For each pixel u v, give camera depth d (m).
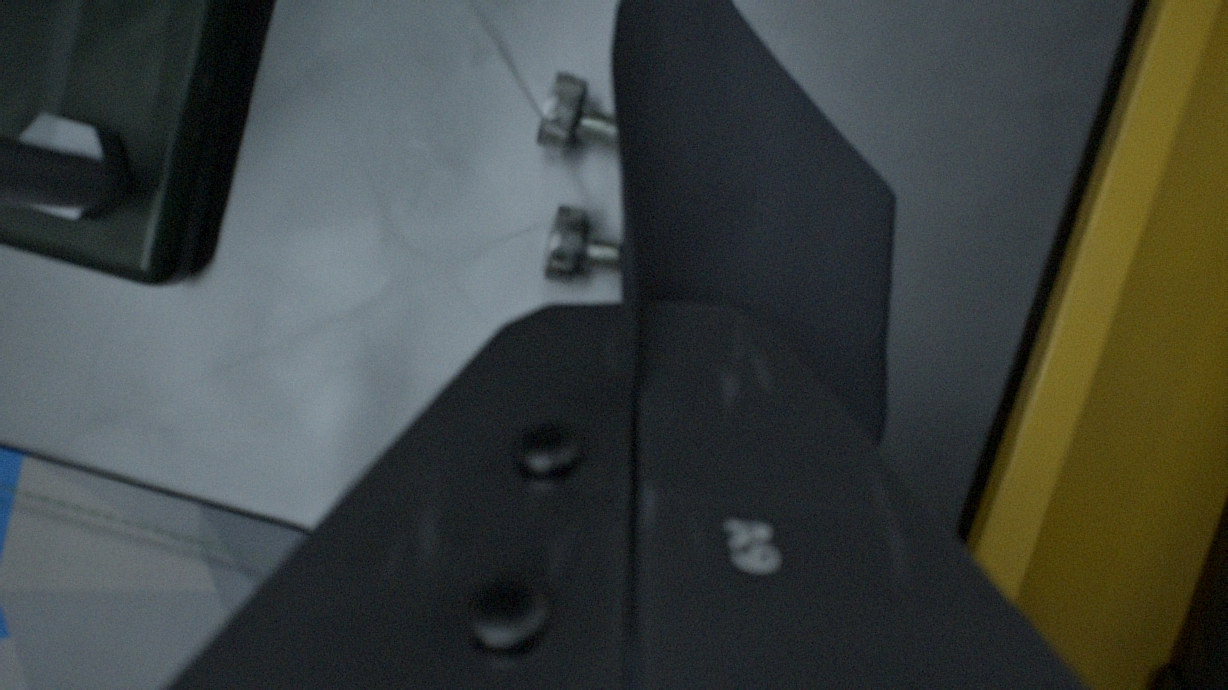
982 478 0.143
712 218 0.132
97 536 0.141
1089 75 0.135
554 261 0.127
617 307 0.099
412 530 0.070
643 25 0.118
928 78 0.135
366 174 0.137
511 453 0.078
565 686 0.058
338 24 0.134
